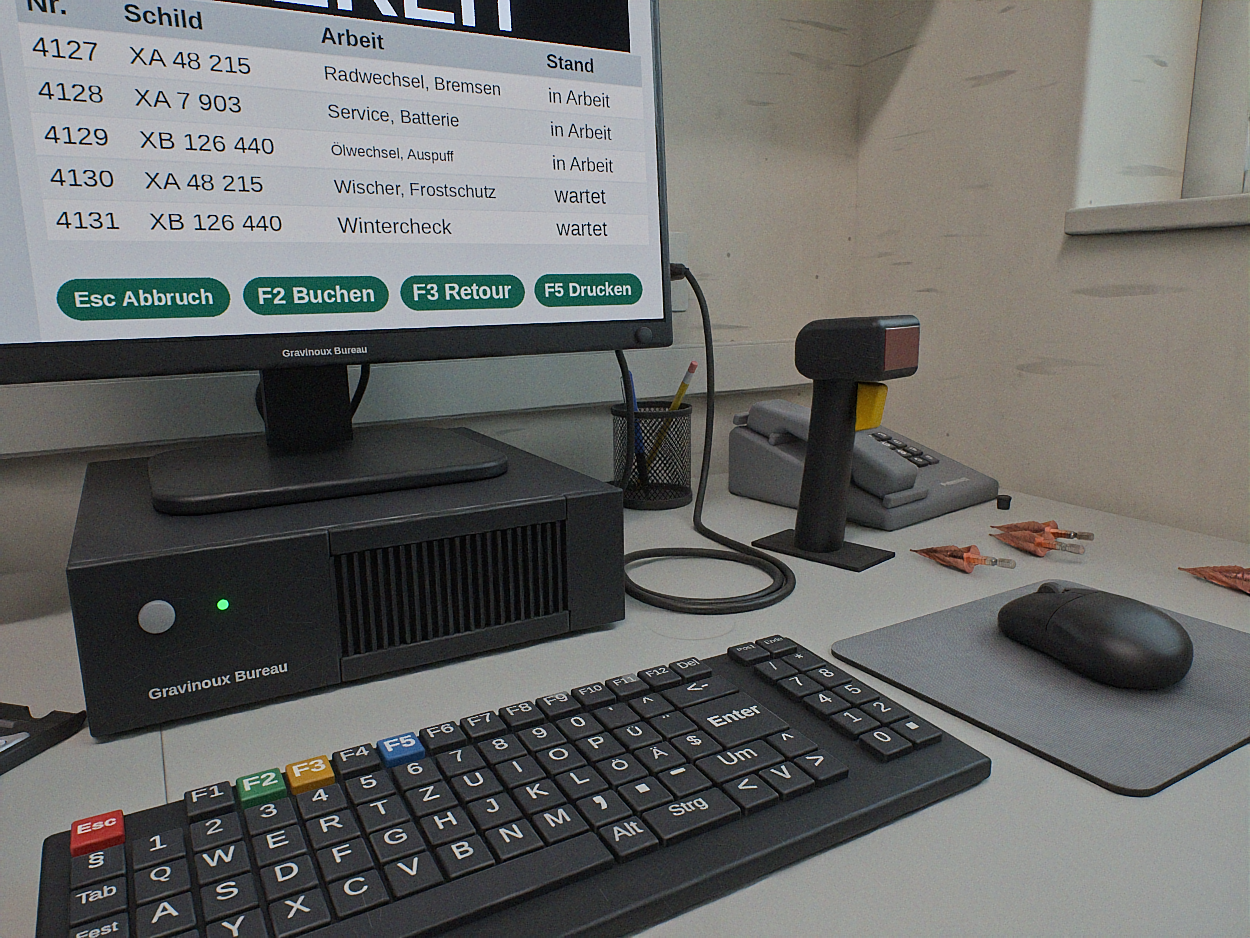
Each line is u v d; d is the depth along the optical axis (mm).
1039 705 455
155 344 532
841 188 1090
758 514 850
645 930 307
